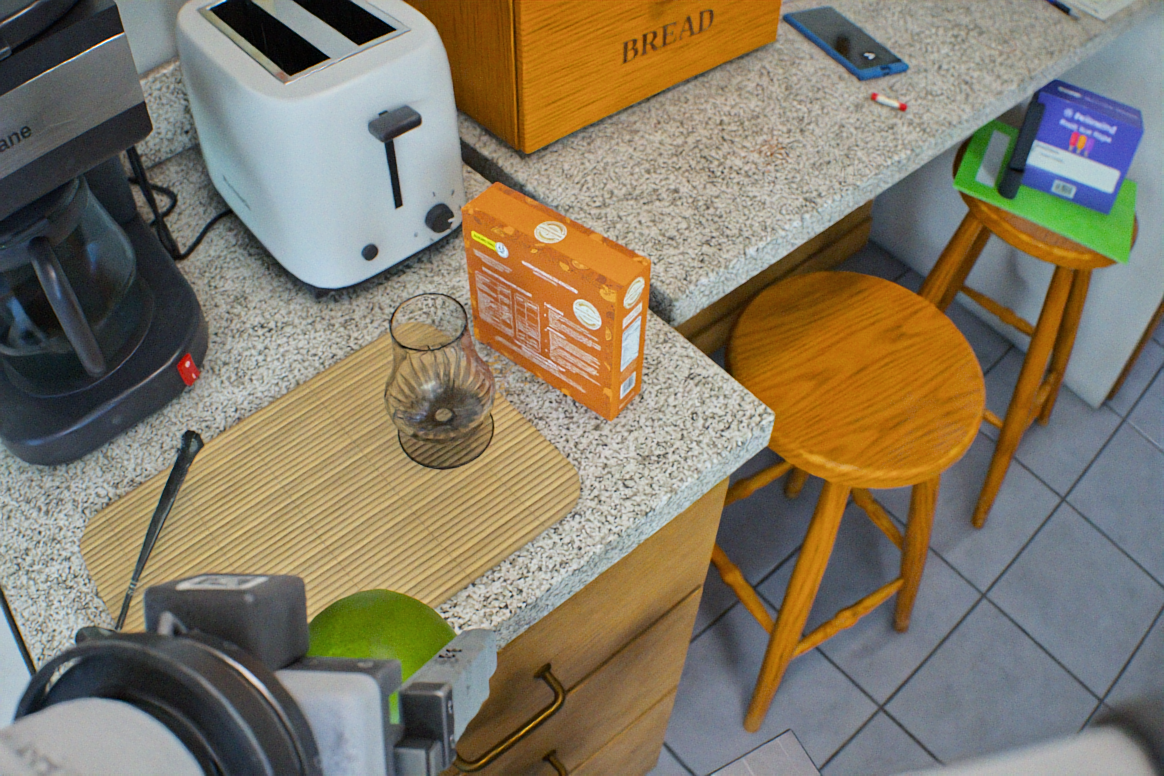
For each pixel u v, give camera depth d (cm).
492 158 87.4
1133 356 176.2
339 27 73.7
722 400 69.1
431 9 84.8
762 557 164.8
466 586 59.5
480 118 88.7
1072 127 122.4
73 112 49.0
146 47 80.2
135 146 76.5
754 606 133.7
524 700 73.3
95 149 51.7
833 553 165.1
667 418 68.1
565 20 77.9
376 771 20.5
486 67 82.8
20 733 13.6
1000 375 191.5
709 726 145.4
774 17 97.3
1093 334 177.3
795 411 106.1
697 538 76.6
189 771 15.4
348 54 64.4
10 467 64.6
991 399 187.4
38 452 62.1
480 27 79.9
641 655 87.3
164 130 85.7
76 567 59.5
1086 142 123.0
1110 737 7.2
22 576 58.8
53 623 56.7
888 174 88.8
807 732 144.3
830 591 160.4
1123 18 115.3
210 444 65.8
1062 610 156.3
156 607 20.5
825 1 109.2
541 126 84.6
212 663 17.5
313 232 69.0
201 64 67.3
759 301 116.9
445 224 74.7
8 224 54.0
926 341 113.1
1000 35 106.8
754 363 110.5
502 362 71.3
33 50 44.6
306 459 65.1
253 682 18.8
